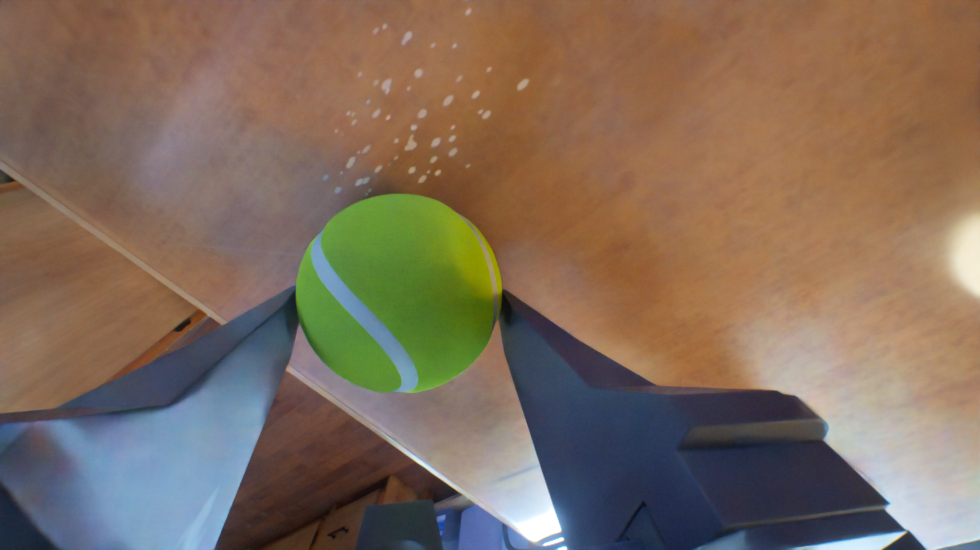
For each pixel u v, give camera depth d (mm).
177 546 69
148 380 68
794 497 52
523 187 137
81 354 927
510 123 126
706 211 137
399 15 113
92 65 125
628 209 139
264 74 123
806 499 52
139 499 59
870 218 135
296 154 136
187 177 143
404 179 138
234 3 114
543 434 100
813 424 59
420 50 117
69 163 143
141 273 1142
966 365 165
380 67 120
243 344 84
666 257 148
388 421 209
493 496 240
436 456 223
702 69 115
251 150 136
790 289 151
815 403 182
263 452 1772
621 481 70
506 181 136
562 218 142
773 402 60
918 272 144
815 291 151
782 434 59
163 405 62
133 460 57
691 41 111
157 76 126
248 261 161
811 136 122
